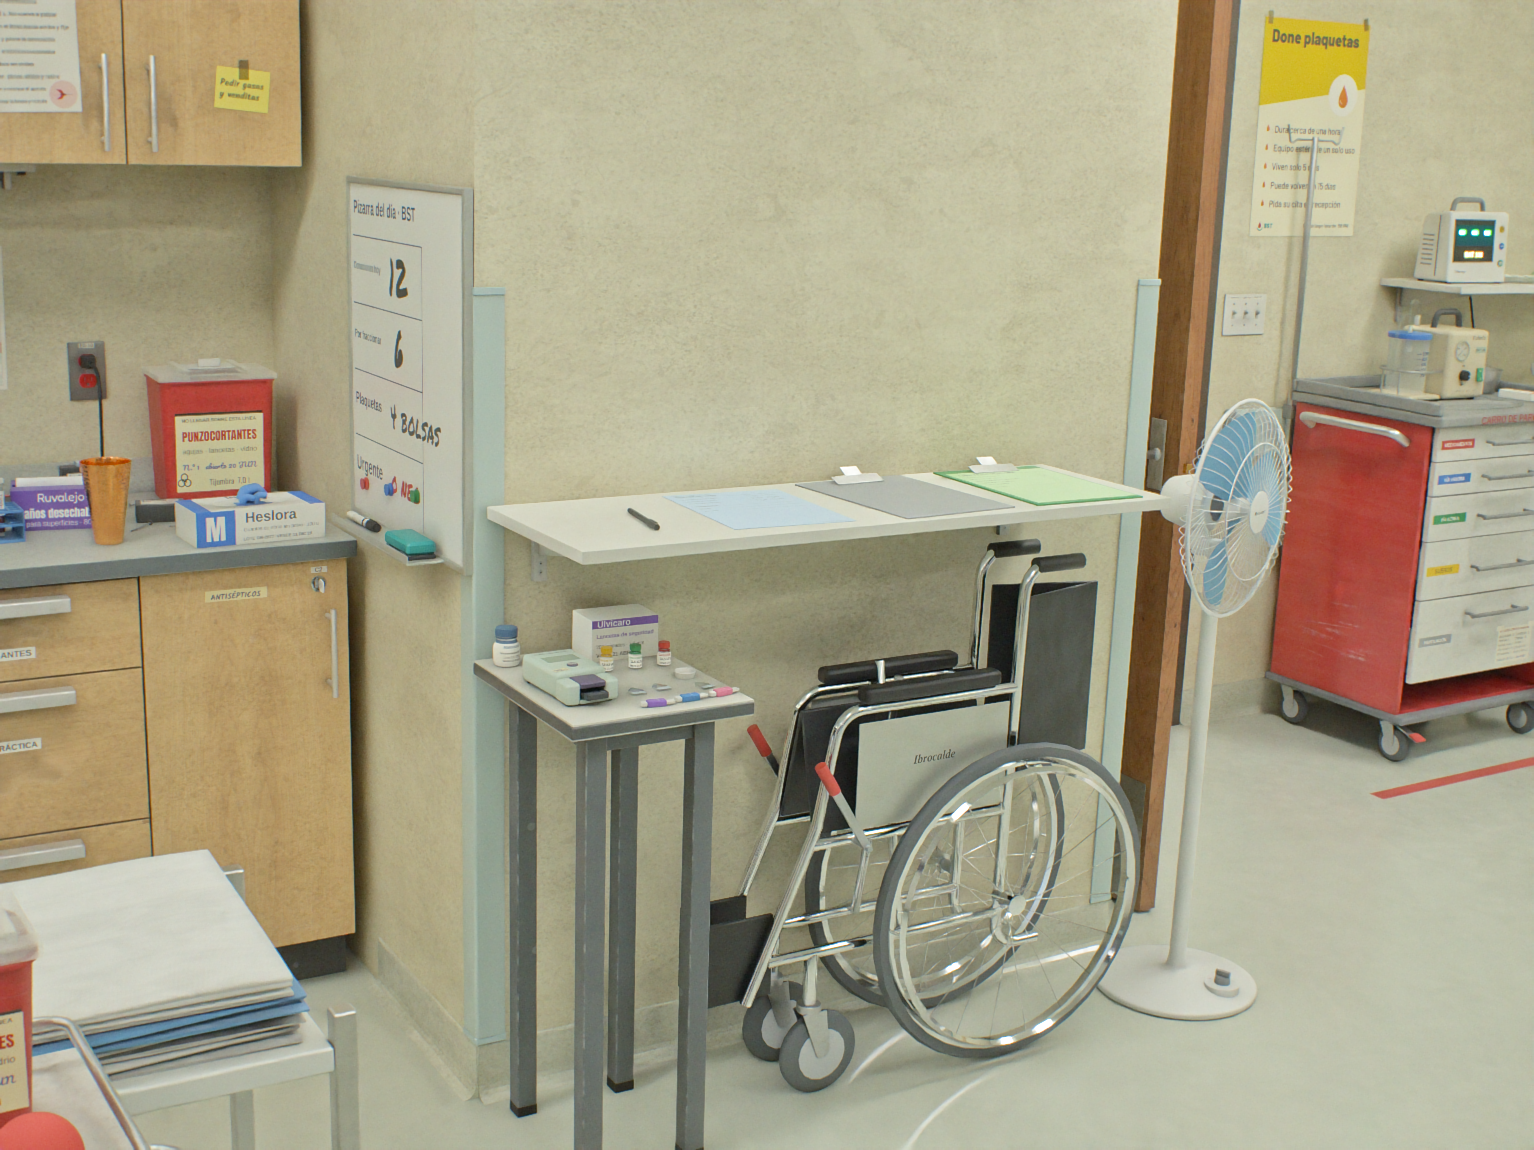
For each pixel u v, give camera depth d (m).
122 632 3.265
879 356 3.335
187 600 3.313
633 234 3.034
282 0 3.417
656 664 3.048
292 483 3.848
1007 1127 3.206
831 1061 3.298
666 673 3.000
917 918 3.674
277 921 3.536
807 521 2.966
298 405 3.763
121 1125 1.266
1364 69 5.311
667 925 3.369
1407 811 4.820
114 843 3.339
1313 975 3.838
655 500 3.098
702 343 3.144
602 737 2.755
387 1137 3.103
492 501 3.004
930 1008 3.641
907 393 3.384
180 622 3.315
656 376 3.113
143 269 3.705
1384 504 5.118
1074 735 3.518
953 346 3.414
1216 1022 3.618
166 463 3.622
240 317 3.827
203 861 1.859
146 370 3.752
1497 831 4.695
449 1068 3.325
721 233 3.117
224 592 3.343
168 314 3.750
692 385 3.152
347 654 3.492
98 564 3.194
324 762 3.516
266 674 3.419
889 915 3.235
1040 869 3.732
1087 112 3.455
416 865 3.402
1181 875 3.709
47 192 3.580
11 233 3.562
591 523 2.901
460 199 2.892
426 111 3.020
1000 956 3.704
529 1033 3.155
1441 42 5.453
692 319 3.124
